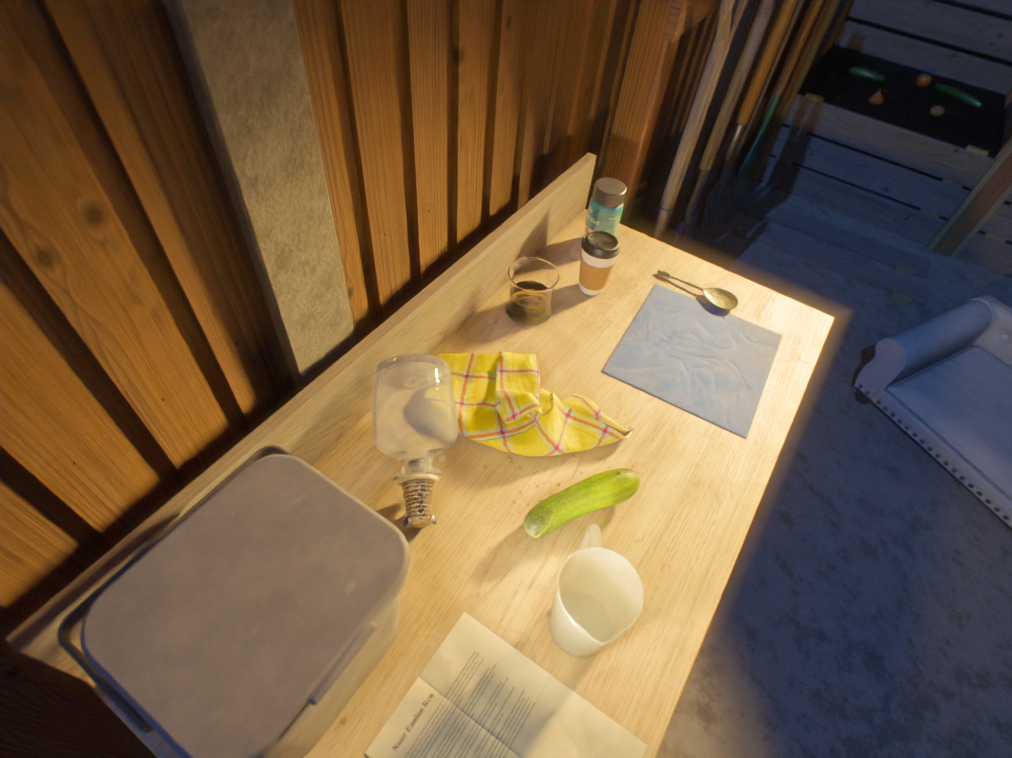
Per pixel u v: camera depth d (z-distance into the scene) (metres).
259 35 0.489
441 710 0.594
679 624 0.671
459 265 0.867
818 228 2.618
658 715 0.608
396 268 0.893
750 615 1.483
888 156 2.500
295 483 0.527
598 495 0.726
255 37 0.487
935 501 1.751
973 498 1.769
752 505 0.780
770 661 1.414
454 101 0.817
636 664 0.639
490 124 0.930
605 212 1.033
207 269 0.594
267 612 0.453
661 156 1.921
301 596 0.463
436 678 0.613
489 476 0.776
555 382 0.891
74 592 0.527
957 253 2.564
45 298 0.478
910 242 2.644
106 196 0.478
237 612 0.452
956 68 2.896
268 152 0.554
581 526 0.740
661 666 0.640
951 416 1.760
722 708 1.338
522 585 0.685
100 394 0.564
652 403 0.880
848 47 3.089
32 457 0.525
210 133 0.511
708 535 0.746
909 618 1.511
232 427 0.752
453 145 0.870
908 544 1.650
